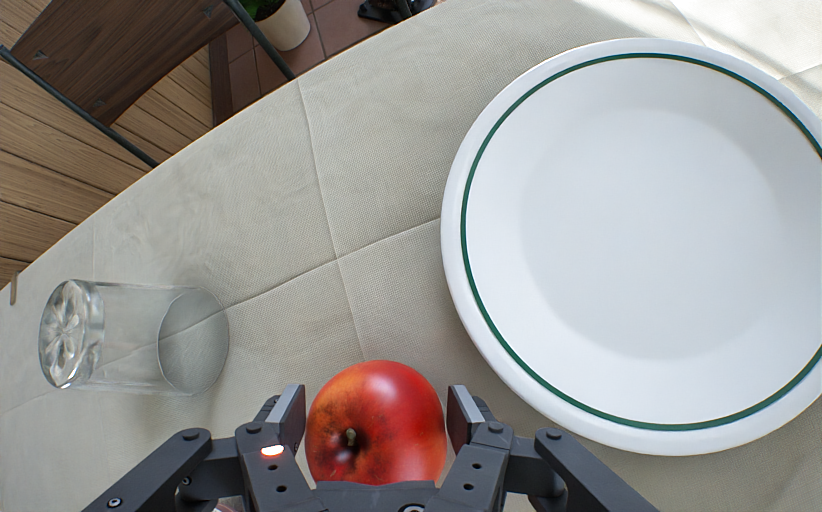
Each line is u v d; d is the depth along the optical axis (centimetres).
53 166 62.0
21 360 31.4
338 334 20.9
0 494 29.5
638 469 15.2
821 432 13.0
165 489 7.9
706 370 13.8
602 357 15.3
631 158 16.7
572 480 9.2
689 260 15.1
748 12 17.5
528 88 17.9
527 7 21.8
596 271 16.2
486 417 13.6
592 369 15.1
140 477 7.9
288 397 13.7
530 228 17.5
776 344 13.0
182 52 51.6
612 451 15.7
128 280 27.6
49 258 32.8
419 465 13.6
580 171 17.3
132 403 24.9
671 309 14.9
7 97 54.4
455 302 16.7
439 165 21.3
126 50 48.2
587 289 16.2
